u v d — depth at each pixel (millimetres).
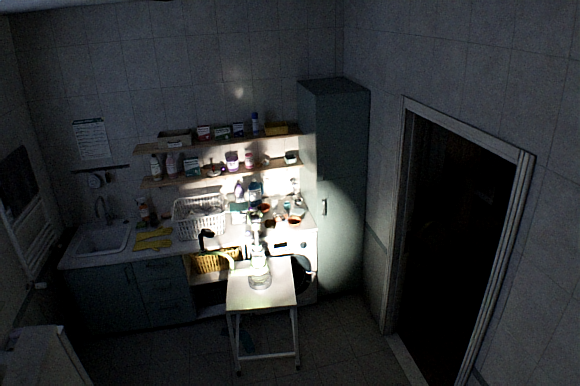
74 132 2652
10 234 1970
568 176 1055
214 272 2866
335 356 2571
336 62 2984
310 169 2804
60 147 2664
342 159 2646
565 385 1011
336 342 2695
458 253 3627
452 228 3642
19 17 2287
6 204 1992
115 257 2482
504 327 1383
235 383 2375
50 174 2712
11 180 2017
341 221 2843
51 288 2455
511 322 1339
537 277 1202
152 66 2640
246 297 2297
